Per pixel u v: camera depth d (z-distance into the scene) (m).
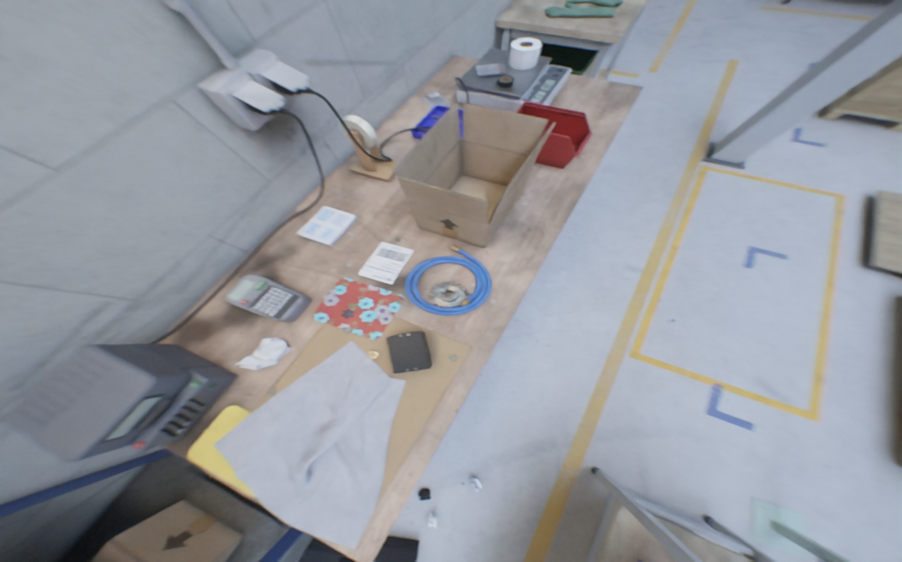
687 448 1.231
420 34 0.887
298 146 0.723
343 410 0.568
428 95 0.988
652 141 2.004
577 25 1.181
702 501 1.153
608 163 1.939
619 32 1.143
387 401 0.586
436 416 0.570
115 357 0.494
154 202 0.524
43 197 0.408
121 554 0.620
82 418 0.452
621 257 1.634
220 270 0.718
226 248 0.700
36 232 0.420
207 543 0.703
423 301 0.662
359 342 0.642
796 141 1.935
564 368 1.395
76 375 0.482
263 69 0.514
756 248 1.614
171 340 0.667
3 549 0.620
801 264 1.560
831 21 2.499
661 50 2.448
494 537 1.139
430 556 1.124
